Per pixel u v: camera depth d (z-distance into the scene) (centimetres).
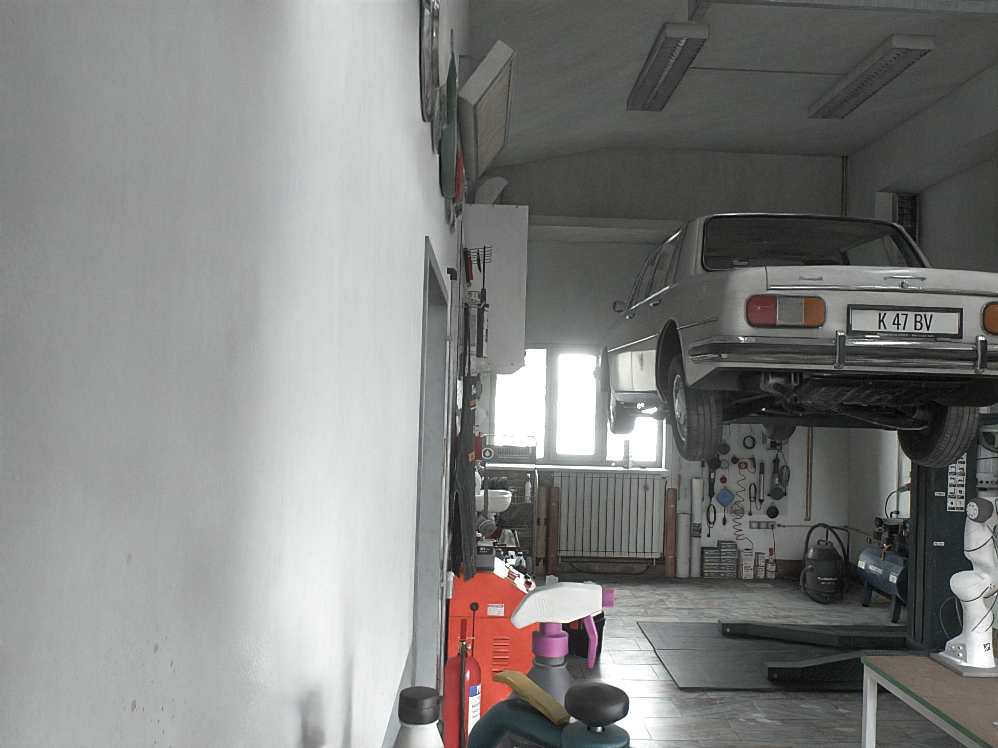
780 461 954.4
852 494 948.0
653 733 493.0
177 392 42.0
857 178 865.4
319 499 80.3
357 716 110.8
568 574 931.9
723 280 423.1
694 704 542.1
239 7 50.1
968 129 664.0
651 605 801.6
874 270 411.2
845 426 638.4
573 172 877.7
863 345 401.0
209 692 48.4
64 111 29.9
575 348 962.4
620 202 878.2
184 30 41.3
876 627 733.9
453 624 409.3
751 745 478.9
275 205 60.3
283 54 61.1
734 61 645.4
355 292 98.7
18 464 27.6
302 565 73.4
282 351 63.8
